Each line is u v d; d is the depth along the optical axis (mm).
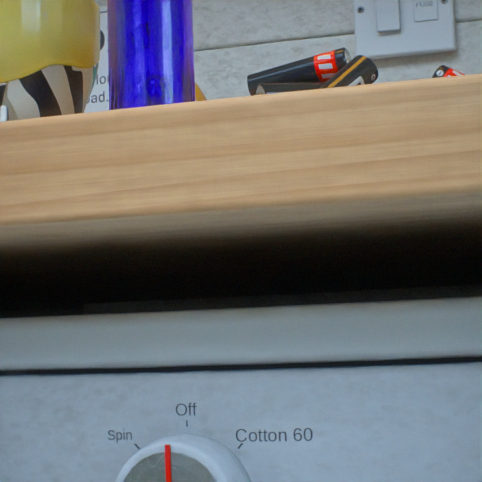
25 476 498
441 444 447
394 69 1070
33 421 499
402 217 458
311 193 414
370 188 408
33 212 446
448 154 401
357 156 410
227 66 1118
